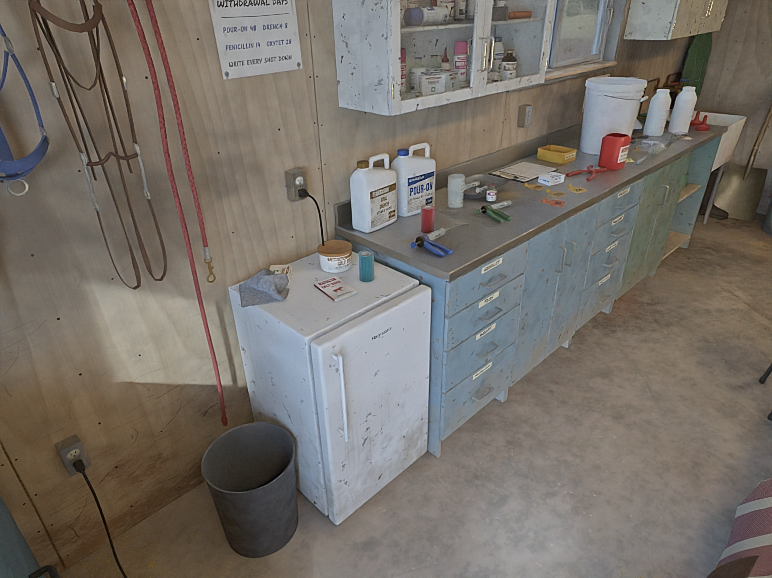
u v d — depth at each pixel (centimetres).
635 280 325.7
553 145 296.9
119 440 177.4
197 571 178.8
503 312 212.5
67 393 159.5
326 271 189.5
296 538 188.5
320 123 190.8
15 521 162.3
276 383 180.2
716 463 216.1
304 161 191.5
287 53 171.9
